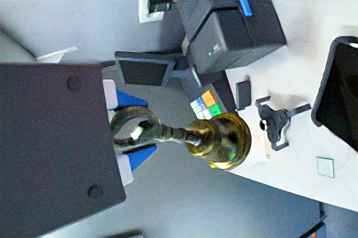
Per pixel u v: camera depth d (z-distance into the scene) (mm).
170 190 821
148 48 882
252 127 492
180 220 811
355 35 178
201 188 851
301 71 289
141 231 769
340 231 888
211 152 173
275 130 333
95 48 722
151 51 926
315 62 256
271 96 387
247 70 448
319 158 286
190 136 163
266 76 386
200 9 304
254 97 450
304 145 321
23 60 514
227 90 547
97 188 68
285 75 330
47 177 56
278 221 913
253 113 472
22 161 51
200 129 176
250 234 870
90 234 719
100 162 73
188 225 815
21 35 458
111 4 499
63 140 63
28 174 51
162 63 531
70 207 60
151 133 132
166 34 793
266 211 905
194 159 862
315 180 304
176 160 845
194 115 888
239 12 278
